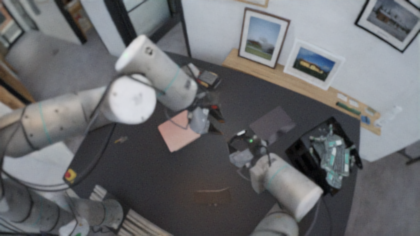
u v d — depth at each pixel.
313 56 1.108
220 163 0.931
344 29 0.840
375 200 1.502
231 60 1.404
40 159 0.992
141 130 1.032
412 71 0.703
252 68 1.358
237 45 1.439
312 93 1.239
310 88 1.261
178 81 0.388
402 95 0.882
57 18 2.479
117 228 0.722
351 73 1.061
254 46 1.276
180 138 0.983
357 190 1.593
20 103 1.299
